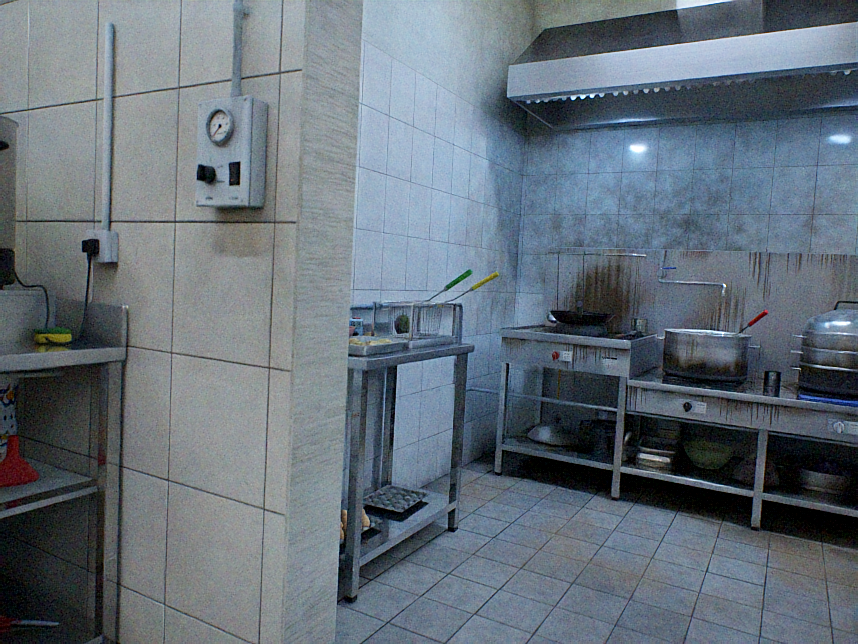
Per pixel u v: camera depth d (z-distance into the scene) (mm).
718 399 2948
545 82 3222
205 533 1456
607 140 3849
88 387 1657
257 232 1350
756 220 3470
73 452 1700
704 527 2923
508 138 3878
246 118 1280
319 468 1407
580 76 3134
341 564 2091
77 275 1666
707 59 2853
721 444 3355
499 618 2038
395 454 3023
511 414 4207
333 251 1391
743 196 3498
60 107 1682
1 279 1529
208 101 1332
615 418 3559
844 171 3267
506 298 4042
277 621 1354
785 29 2738
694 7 3298
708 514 3094
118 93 1562
